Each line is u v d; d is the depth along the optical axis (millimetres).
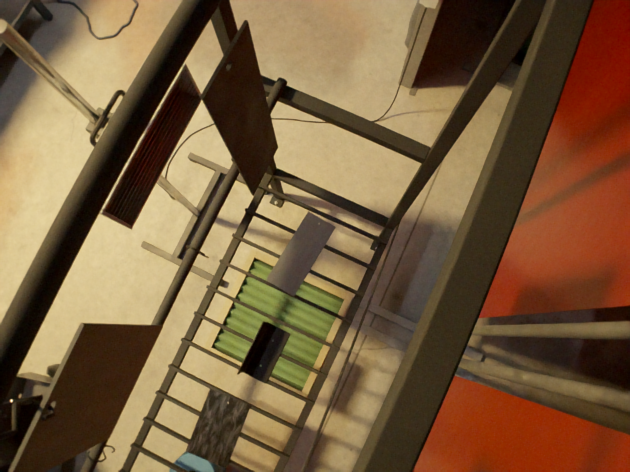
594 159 1048
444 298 304
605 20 1381
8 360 305
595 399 648
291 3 2482
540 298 1024
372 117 2365
